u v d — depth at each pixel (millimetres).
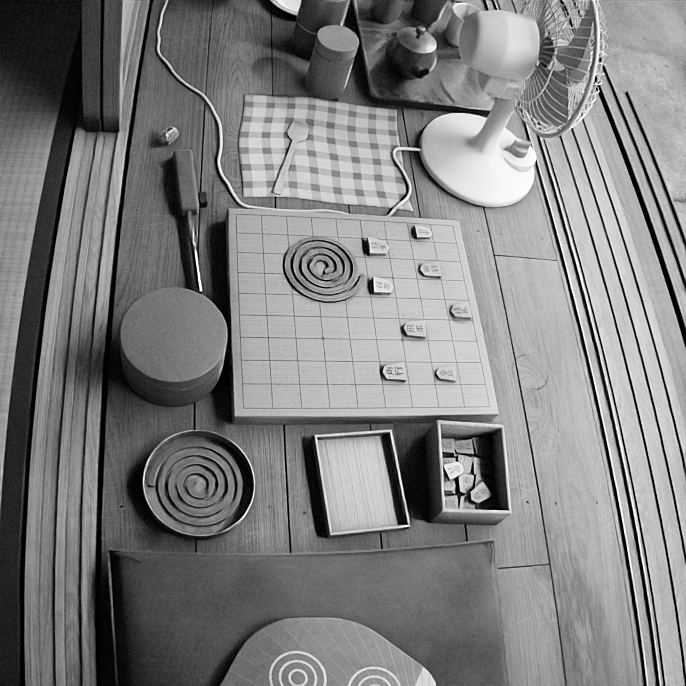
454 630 888
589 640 964
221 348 977
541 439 1102
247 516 955
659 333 1253
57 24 1309
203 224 1156
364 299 1118
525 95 1143
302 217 1166
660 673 958
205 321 990
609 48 2437
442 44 1492
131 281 1081
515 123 1427
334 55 1253
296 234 1148
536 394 1138
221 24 1391
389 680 837
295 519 968
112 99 1145
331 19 1307
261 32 1402
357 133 1317
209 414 1011
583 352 1198
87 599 857
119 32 1031
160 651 804
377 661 845
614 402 1166
